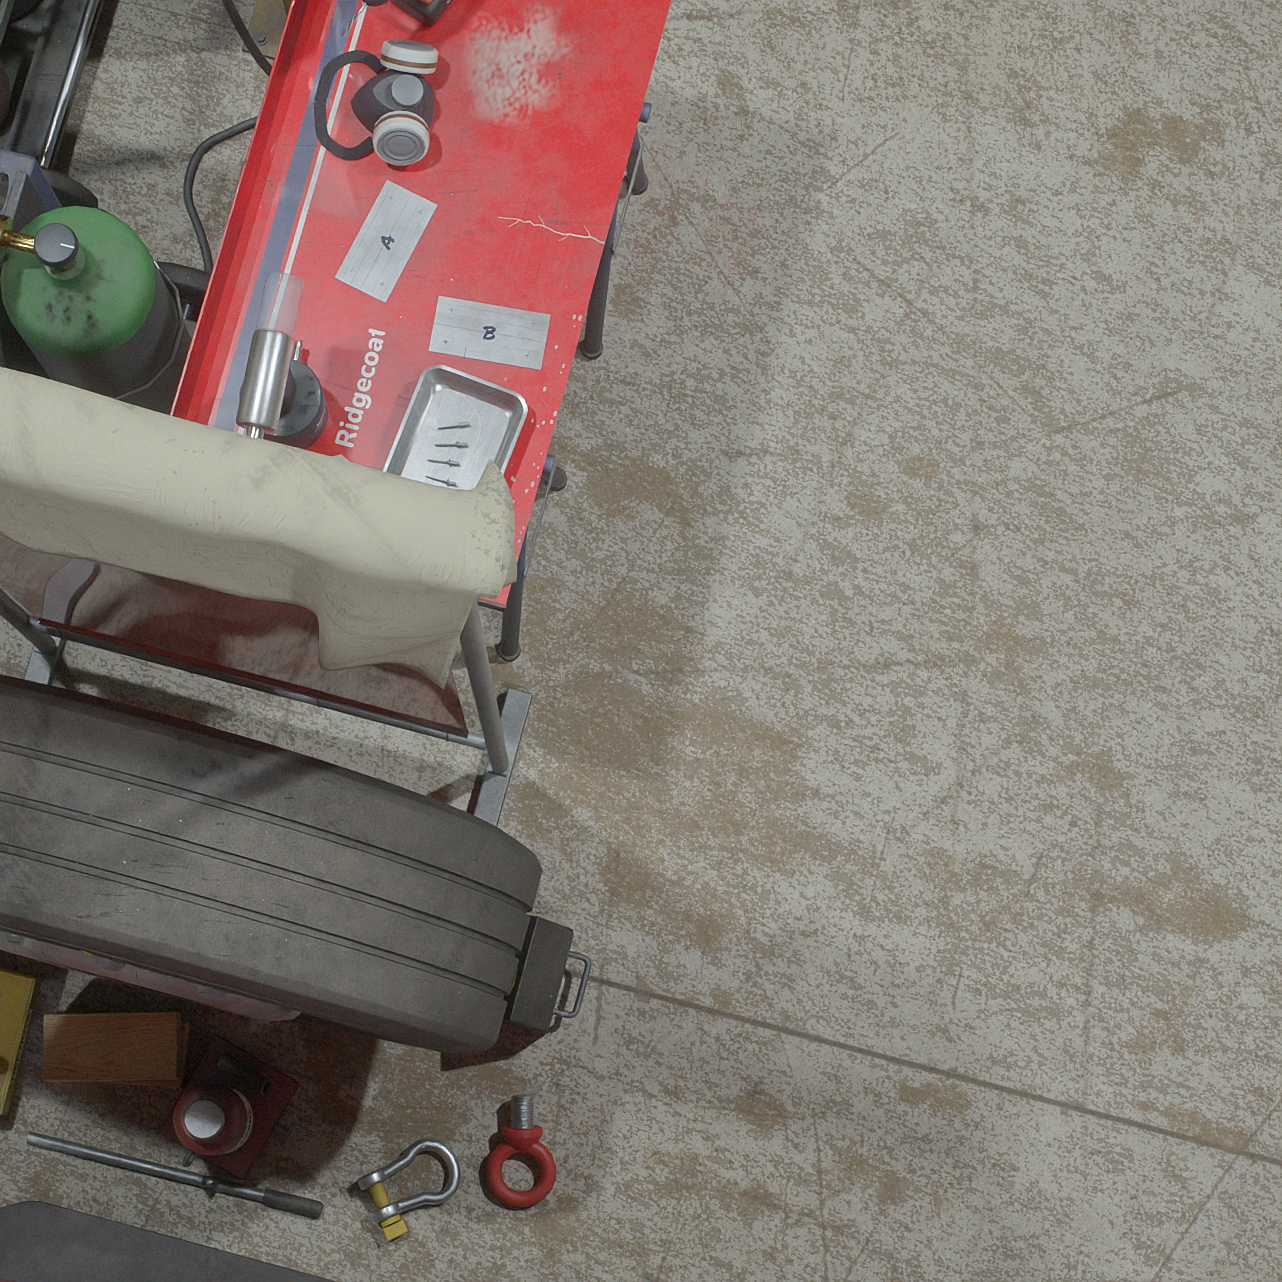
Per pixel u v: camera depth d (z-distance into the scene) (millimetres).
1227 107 4977
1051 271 4934
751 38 4991
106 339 3962
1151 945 4772
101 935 3765
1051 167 4960
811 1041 4747
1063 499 4878
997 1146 4724
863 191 4953
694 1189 4712
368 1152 4718
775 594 4853
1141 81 4983
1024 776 4811
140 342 4044
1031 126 4971
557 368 4081
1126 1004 4758
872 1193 4712
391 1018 3929
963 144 4966
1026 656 4839
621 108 4136
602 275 4618
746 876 4785
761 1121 4728
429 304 4093
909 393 4903
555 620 4845
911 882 4785
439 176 4120
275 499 2957
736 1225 4704
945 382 4906
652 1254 4697
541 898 4778
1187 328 4921
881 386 4904
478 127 4131
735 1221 4705
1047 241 4942
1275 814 4803
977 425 4895
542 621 4844
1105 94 4979
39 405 2969
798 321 4920
